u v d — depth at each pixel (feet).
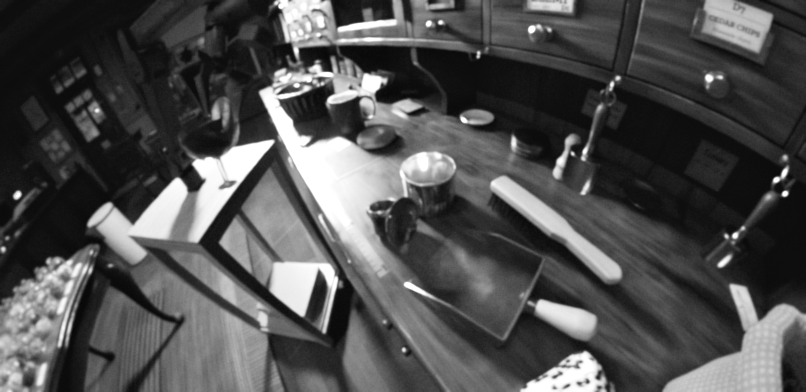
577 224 0.978
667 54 0.422
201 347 3.221
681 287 0.589
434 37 1.307
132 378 2.521
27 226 2.718
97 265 2.101
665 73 0.455
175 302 3.981
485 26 0.986
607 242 0.865
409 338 0.760
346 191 1.432
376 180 1.469
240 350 3.216
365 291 3.953
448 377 0.636
